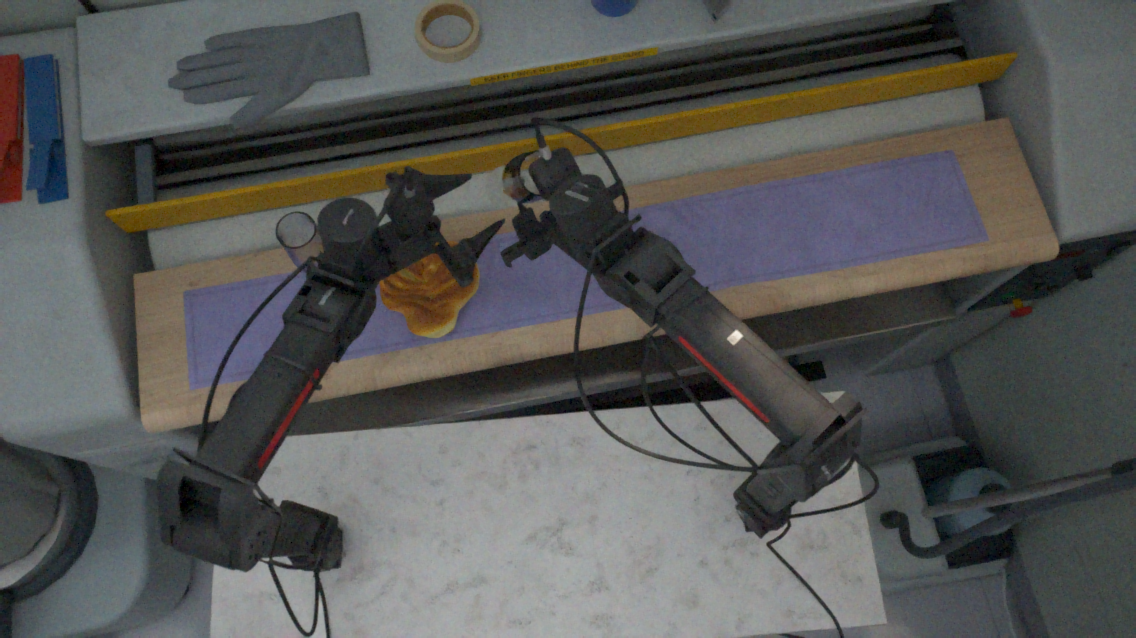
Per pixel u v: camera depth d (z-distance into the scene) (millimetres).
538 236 980
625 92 1391
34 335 1215
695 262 1313
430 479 1212
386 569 1175
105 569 1861
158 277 1299
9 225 1205
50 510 1774
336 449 1224
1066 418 1776
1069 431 1775
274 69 1275
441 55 1276
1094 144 1326
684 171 1387
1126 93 1319
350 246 885
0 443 1688
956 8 1369
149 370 1255
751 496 1067
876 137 1410
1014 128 1412
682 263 834
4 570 1773
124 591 1848
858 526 1198
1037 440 1893
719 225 1332
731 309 1296
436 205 1356
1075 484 1341
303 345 872
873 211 1342
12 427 1233
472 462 1220
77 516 1855
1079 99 1313
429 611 1159
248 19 1312
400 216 918
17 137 1230
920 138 1384
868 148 1378
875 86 1341
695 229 1330
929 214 1341
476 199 1361
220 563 809
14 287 1202
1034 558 1998
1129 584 1685
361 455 1221
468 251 972
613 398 2262
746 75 1397
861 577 1178
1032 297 1676
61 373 1227
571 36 1310
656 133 1340
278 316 1280
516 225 973
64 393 1231
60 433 1256
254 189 1262
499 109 1387
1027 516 1346
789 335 1685
